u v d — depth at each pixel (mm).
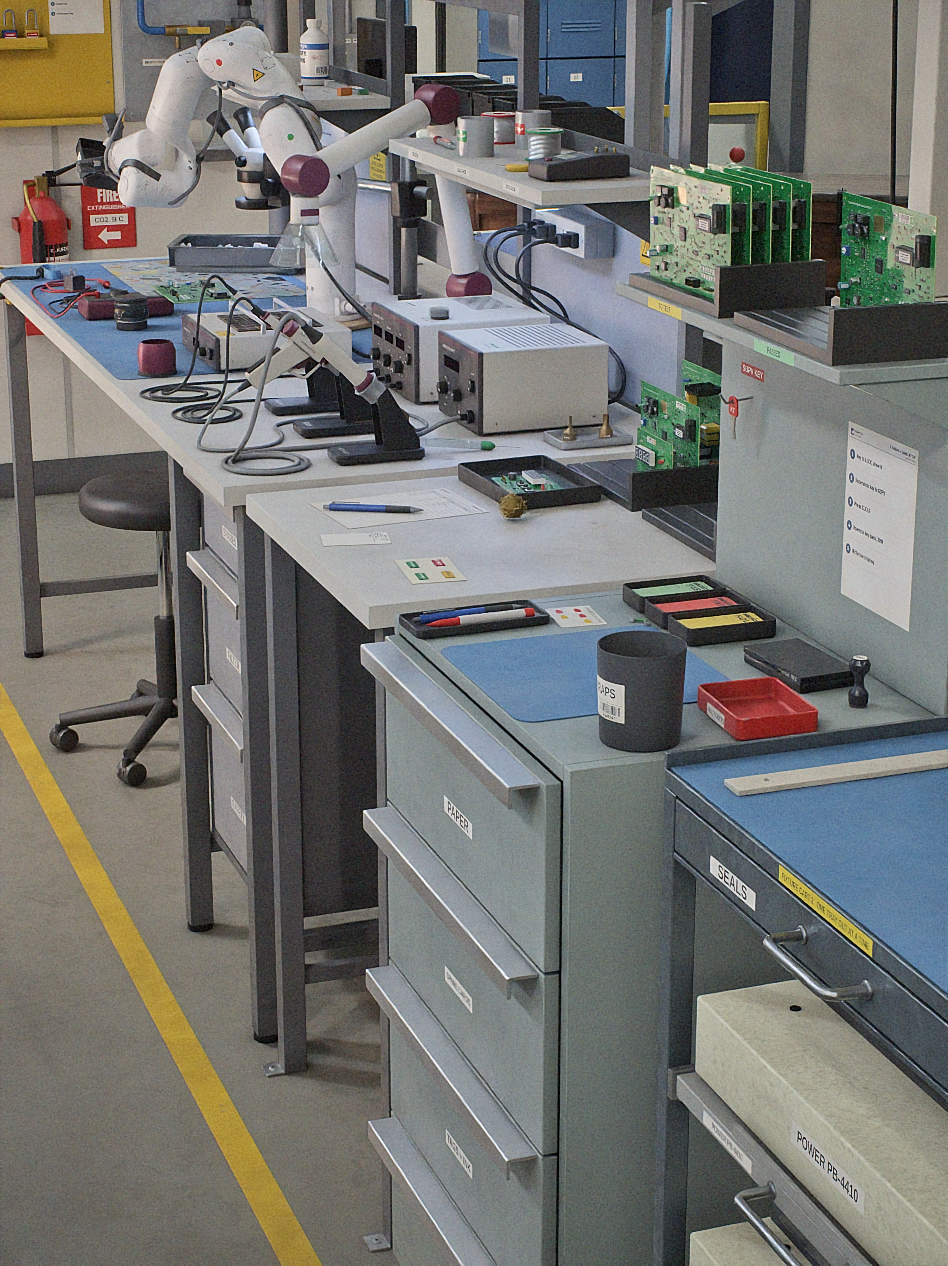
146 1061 3774
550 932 2455
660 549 3217
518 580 3081
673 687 2424
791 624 2829
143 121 6892
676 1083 2325
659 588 2923
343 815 3818
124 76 6832
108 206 6919
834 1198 2050
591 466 3594
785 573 2830
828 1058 2161
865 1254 2015
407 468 3640
